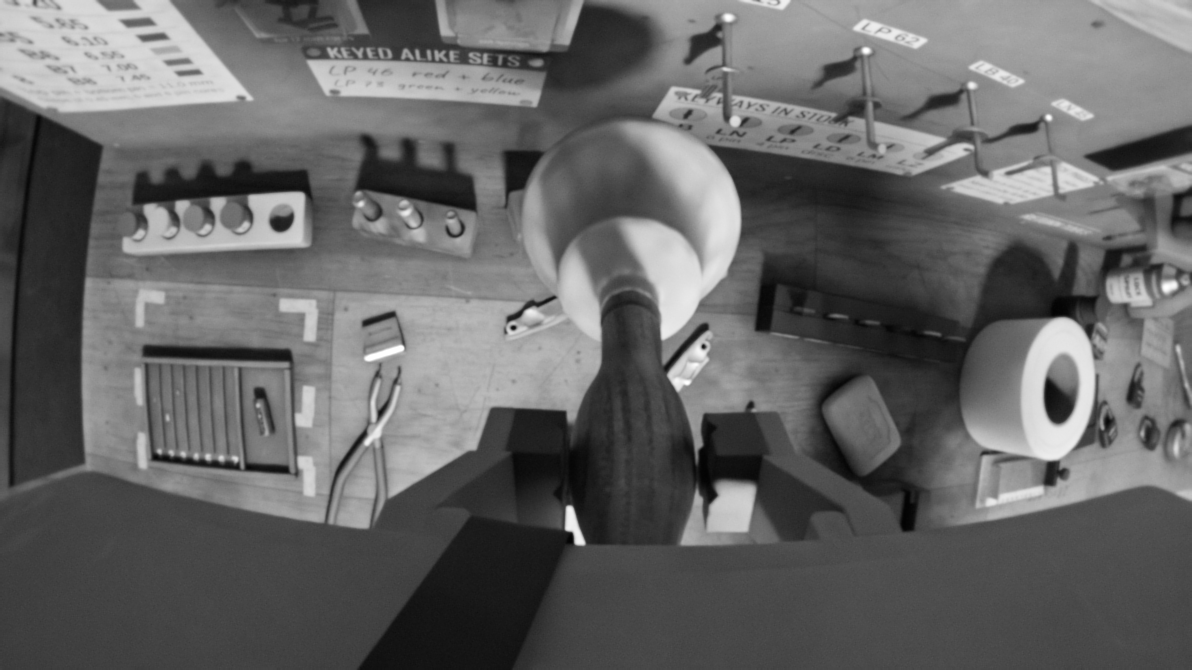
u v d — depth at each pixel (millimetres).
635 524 102
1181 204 411
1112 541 63
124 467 464
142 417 472
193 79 332
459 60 345
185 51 288
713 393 579
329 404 513
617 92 395
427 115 446
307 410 507
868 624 58
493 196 546
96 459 456
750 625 60
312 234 514
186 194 488
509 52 338
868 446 580
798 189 602
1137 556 59
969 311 642
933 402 629
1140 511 67
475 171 543
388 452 522
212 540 64
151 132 429
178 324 484
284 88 375
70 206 534
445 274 536
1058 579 59
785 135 452
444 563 65
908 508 566
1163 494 70
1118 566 58
